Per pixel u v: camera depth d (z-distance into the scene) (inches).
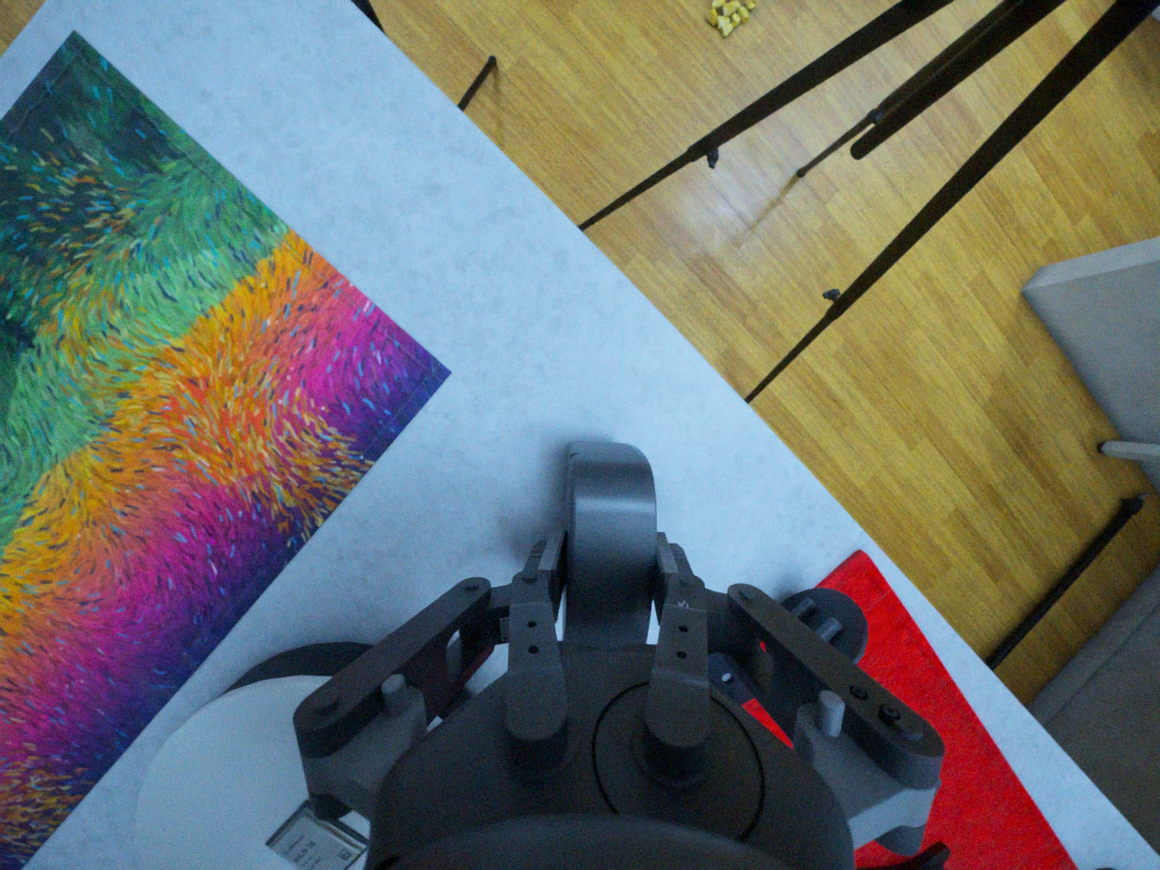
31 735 8.14
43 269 7.10
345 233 7.54
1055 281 37.24
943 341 40.23
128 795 8.52
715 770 2.43
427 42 32.94
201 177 7.16
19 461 7.47
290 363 7.71
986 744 10.22
